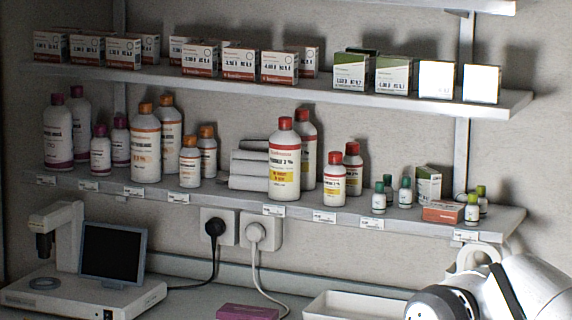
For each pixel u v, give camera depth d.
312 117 3.004
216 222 3.069
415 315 1.894
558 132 2.802
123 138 3.106
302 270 3.093
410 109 2.698
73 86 3.135
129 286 3.011
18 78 3.273
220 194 2.920
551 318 1.783
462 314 1.864
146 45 3.007
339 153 2.824
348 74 2.768
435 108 2.678
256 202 2.872
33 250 3.364
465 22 2.812
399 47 2.893
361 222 2.785
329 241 3.052
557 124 2.799
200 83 2.862
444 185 2.920
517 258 1.858
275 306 3.029
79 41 2.986
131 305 2.908
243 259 3.145
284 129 2.852
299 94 2.782
